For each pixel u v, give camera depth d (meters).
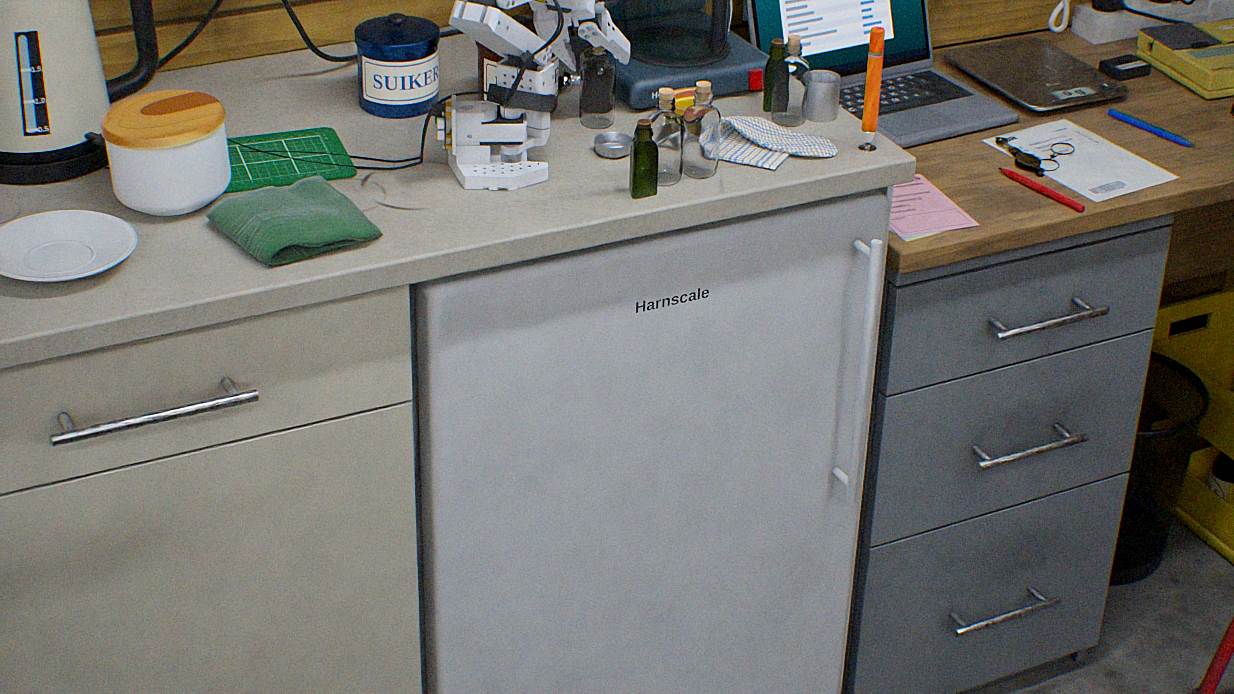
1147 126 2.644
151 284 1.912
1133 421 2.674
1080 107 2.714
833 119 2.291
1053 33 2.955
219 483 2.018
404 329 2.037
